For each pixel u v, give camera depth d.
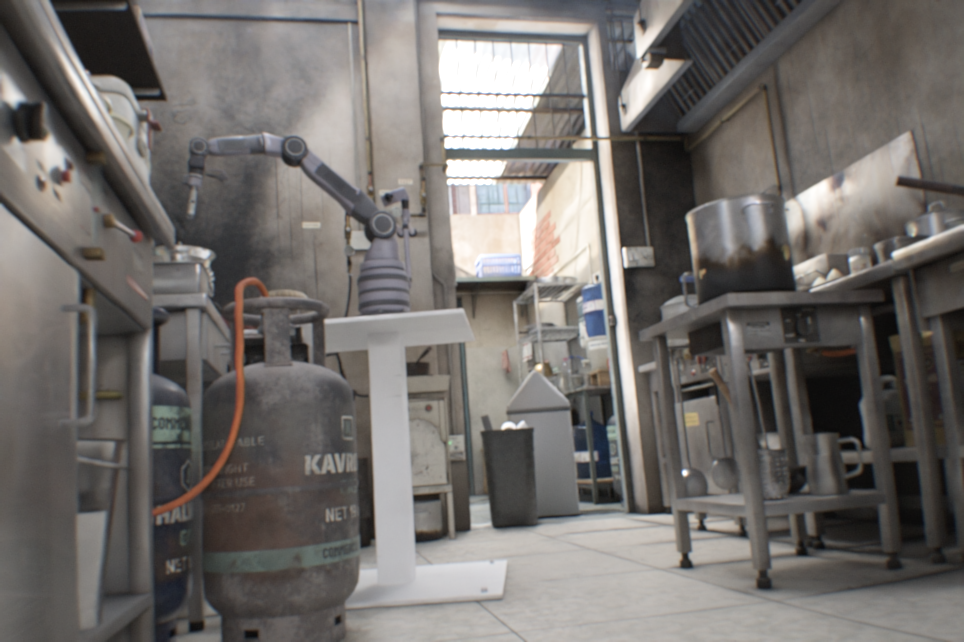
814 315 2.024
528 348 6.884
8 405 0.755
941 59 2.681
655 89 3.991
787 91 3.645
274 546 1.542
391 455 2.330
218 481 1.594
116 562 1.406
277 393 1.597
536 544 3.140
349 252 3.878
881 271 2.076
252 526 1.548
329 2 4.328
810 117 3.484
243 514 1.555
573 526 3.803
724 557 2.443
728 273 2.154
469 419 7.896
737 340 1.964
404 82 4.200
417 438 3.587
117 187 1.259
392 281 2.398
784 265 2.153
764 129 3.845
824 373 2.895
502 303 8.133
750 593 1.829
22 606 0.754
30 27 0.750
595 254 6.154
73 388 0.988
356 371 3.993
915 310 2.003
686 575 2.154
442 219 4.231
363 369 4.002
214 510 1.588
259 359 3.197
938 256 1.878
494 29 4.662
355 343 2.565
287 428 1.587
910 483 2.949
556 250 7.124
